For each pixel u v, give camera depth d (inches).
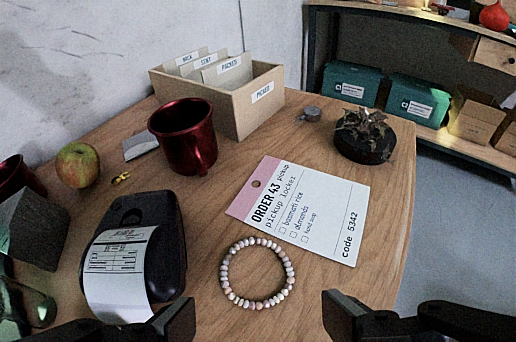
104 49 15.39
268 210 8.63
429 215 32.23
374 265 6.07
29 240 5.65
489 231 24.71
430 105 39.62
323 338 4.52
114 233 6.10
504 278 16.83
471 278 20.05
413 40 48.95
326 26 61.50
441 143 37.48
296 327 4.95
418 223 31.65
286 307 5.52
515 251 19.01
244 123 12.30
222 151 12.16
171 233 6.59
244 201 9.14
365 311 2.09
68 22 12.00
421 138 40.59
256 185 9.92
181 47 22.23
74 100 14.59
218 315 5.50
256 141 12.57
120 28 15.86
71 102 14.41
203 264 7.03
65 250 7.28
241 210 8.77
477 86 41.15
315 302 5.51
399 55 54.37
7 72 9.35
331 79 54.10
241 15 27.91
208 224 8.44
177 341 2.24
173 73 15.68
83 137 15.33
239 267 6.85
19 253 4.87
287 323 5.10
